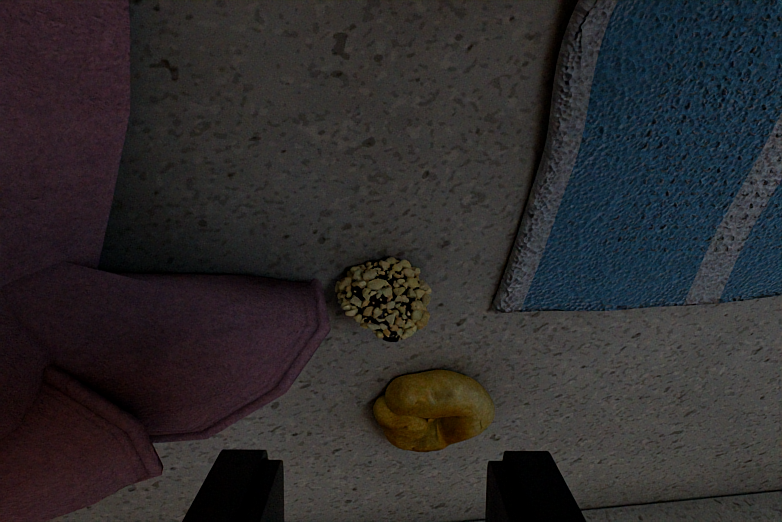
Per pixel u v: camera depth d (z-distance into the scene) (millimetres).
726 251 303
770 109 257
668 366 359
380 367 309
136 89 204
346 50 210
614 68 226
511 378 336
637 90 234
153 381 224
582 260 285
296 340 244
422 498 391
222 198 234
